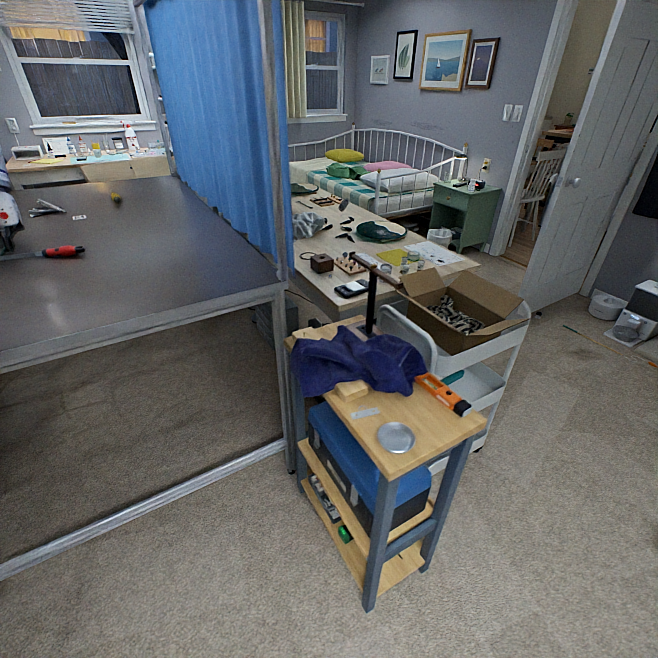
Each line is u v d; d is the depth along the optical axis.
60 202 1.654
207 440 1.713
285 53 3.860
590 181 2.206
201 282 1.040
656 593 1.226
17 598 1.191
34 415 1.823
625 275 2.628
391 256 1.601
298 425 1.271
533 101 2.828
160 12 1.470
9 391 1.957
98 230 1.369
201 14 1.133
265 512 1.435
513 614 1.173
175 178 2.056
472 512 1.446
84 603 1.182
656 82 2.068
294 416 1.263
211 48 1.105
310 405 1.902
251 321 2.540
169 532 1.368
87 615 1.156
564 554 1.323
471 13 3.075
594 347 2.345
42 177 3.067
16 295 0.967
